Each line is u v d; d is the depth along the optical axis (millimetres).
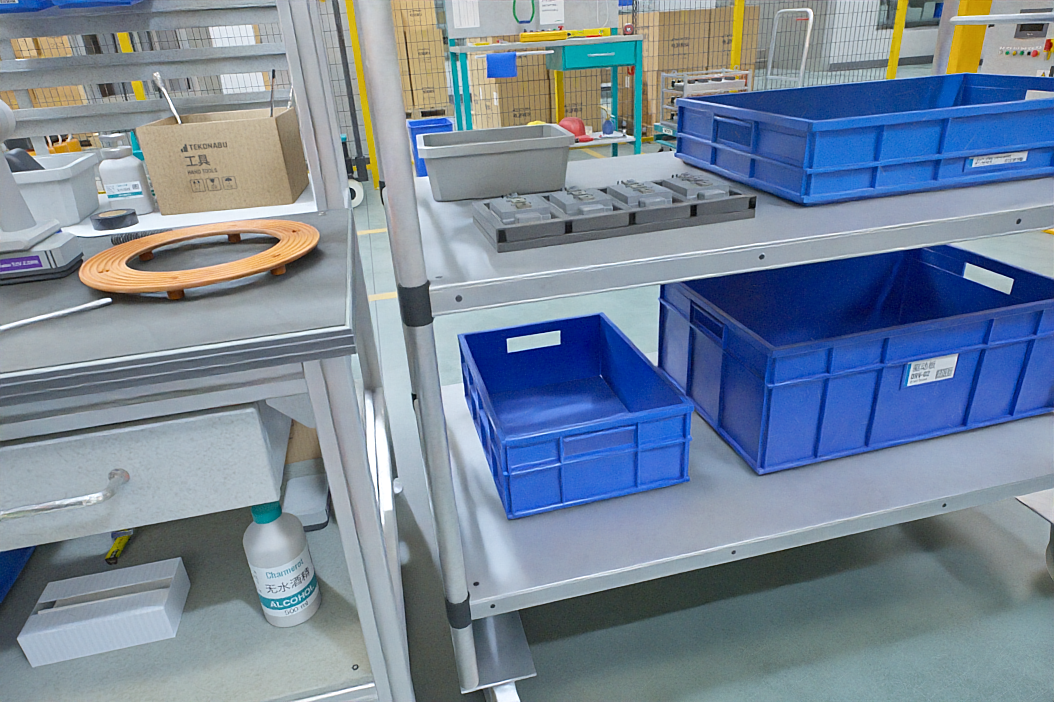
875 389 1077
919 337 1055
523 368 1363
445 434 779
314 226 919
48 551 1029
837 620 1192
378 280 3022
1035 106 899
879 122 856
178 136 991
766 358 1018
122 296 699
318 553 989
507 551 969
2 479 597
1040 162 948
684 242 786
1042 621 1164
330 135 965
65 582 894
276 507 820
